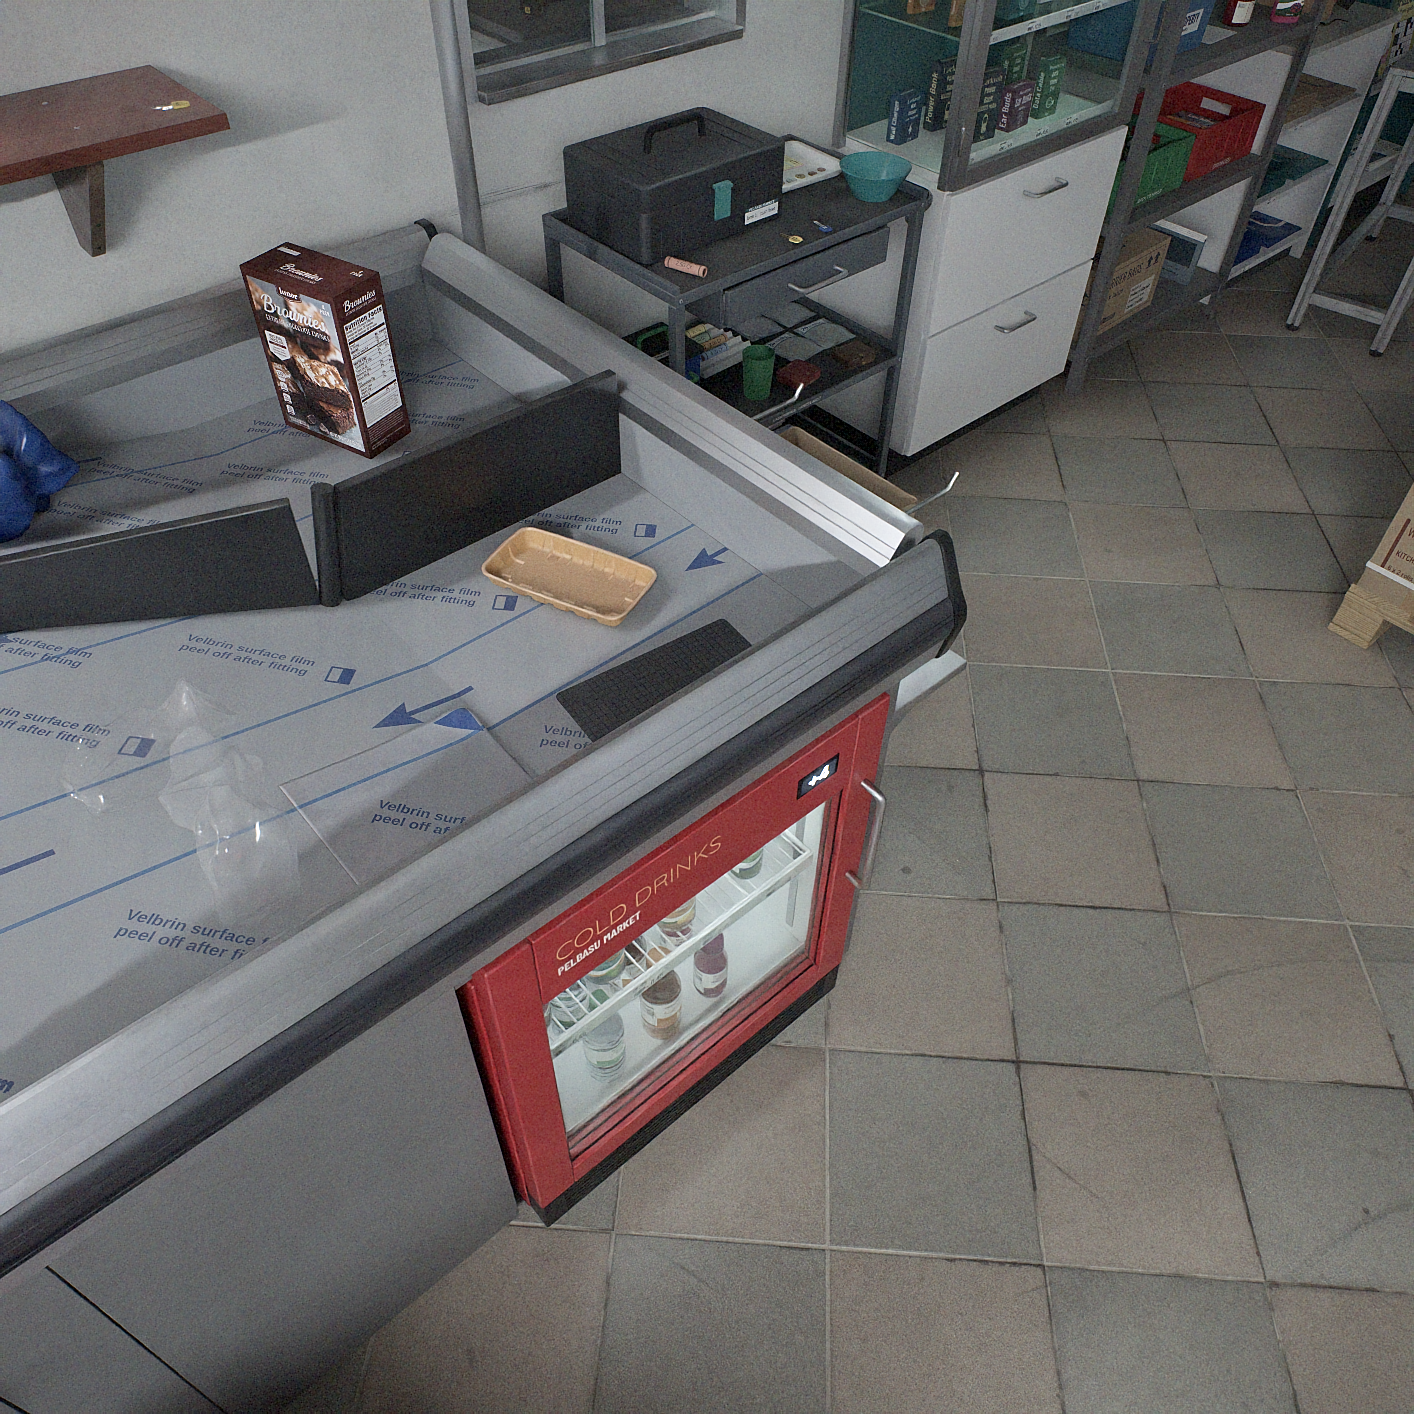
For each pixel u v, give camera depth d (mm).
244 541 1494
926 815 2341
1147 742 2491
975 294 2845
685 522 1763
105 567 1449
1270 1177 1834
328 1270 1433
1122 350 3686
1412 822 2345
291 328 1763
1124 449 3287
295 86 1862
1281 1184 1826
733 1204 1793
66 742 1329
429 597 1632
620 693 1500
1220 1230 1775
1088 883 2228
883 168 2423
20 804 1248
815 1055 1970
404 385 2032
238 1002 988
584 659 1547
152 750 1340
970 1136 1874
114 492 1745
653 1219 1775
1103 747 2479
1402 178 4112
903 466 3198
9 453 1630
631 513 1778
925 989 2062
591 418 1738
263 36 1790
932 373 2913
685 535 1741
